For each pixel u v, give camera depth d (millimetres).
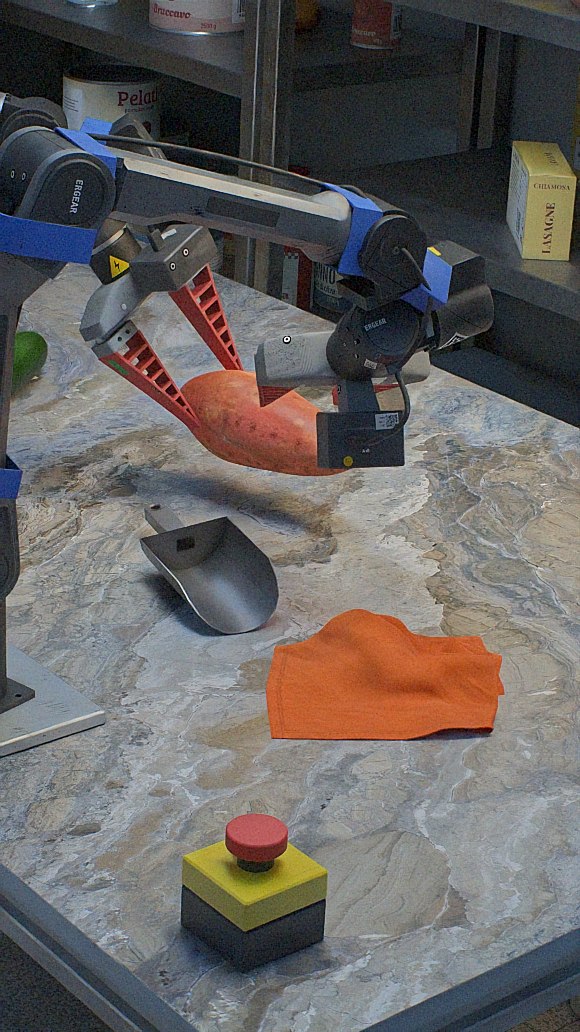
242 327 2531
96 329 1937
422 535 1996
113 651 1749
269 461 1976
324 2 3427
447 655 1713
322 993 1335
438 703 1679
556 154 2668
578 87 2900
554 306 2526
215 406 1983
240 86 2909
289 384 1760
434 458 2176
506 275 2579
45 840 1481
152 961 1357
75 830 1495
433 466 2156
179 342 2470
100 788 1549
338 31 3219
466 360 3173
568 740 1649
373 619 1730
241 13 3153
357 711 1671
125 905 1413
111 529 1974
